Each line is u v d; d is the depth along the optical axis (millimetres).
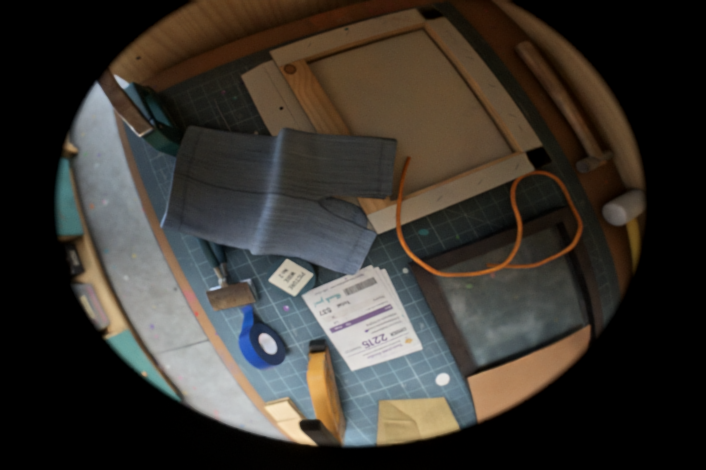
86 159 1271
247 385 330
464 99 359
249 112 358
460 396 326
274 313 336
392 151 324
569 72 348
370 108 358
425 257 337
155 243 1236
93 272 1120
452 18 372
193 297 340
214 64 368
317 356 304
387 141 319
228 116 358
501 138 355
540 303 337
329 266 332
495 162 335
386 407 310
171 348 1192
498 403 301
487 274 341
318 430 195
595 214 347
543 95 365
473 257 337
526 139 337
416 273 319
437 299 317
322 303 335
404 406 313
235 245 333
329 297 336
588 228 346
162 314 1207
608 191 353
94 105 1299
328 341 334
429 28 352
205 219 308
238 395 1173
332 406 273
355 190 327
